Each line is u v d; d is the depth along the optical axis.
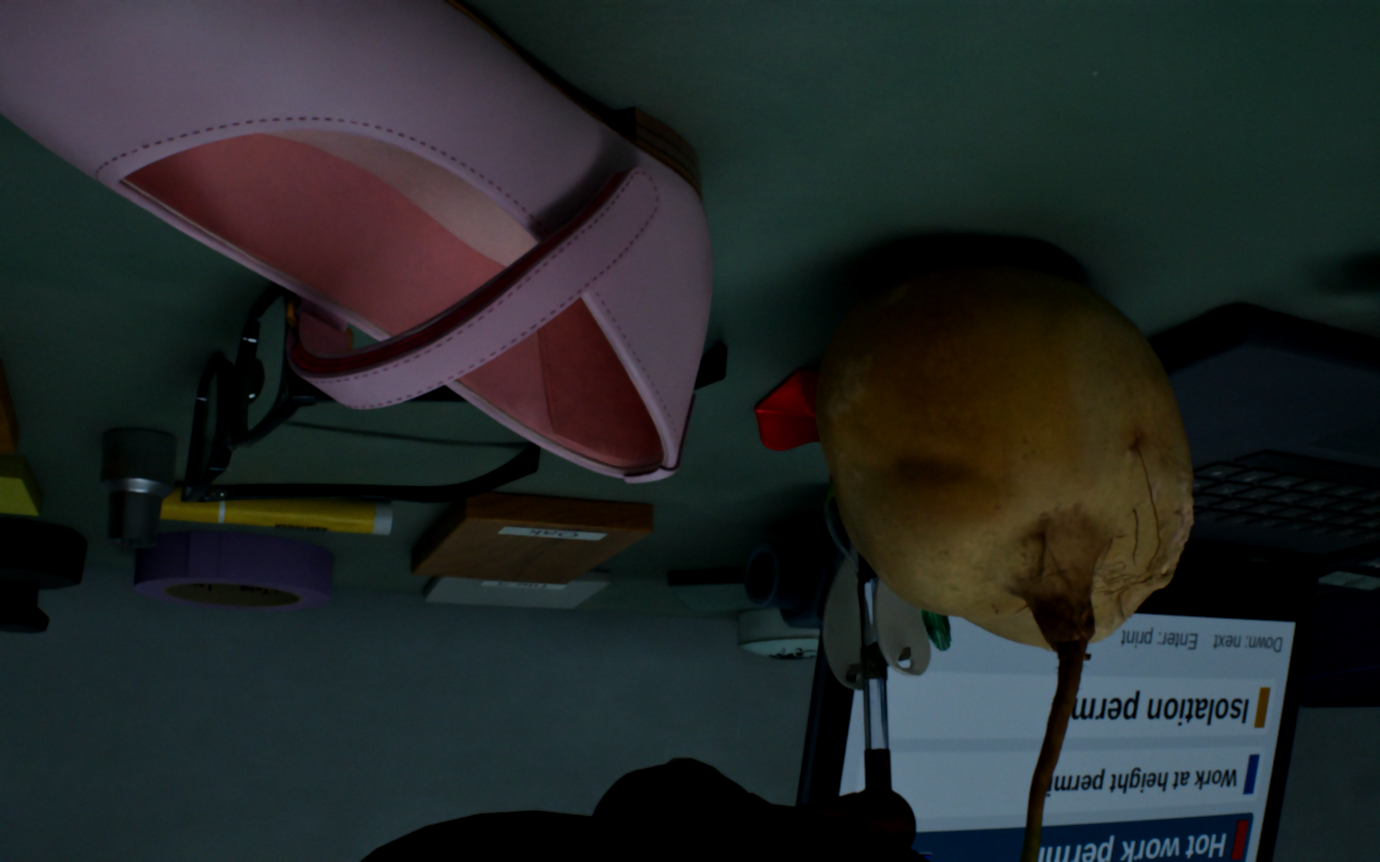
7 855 0.763
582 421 0.312
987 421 0.330
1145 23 0.259
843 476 0.365
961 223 0.350
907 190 0.332
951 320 0.337
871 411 0.351
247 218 0.273
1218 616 0.694
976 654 0.624
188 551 0.701
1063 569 0.339
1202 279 0.386
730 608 0.899
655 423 0.294
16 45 0.205
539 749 0.957
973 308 0.337
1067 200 0.337
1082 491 0.333
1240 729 0.707
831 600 0.487
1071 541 0.338
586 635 0.998
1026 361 0.330
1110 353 0.335
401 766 0.904
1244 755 0.710
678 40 0.267
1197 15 0.255
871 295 0.369
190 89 0.216
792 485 0.617
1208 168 0.318
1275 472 0.542
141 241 0.353
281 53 0.220
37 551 0.681
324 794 0.873
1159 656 0.676
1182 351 0.420
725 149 0.312
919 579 0.357
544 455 0.564
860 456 0.358
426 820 0.902
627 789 0.125
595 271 0.262
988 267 0.354
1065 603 0.338
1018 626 0.383
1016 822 0.641
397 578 0.836
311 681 0.888
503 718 0.949
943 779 0.620
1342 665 0.939
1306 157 0.311
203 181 0.269
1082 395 0.329
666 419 0.293
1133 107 0.291
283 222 0.279
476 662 0.950
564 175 0.265
